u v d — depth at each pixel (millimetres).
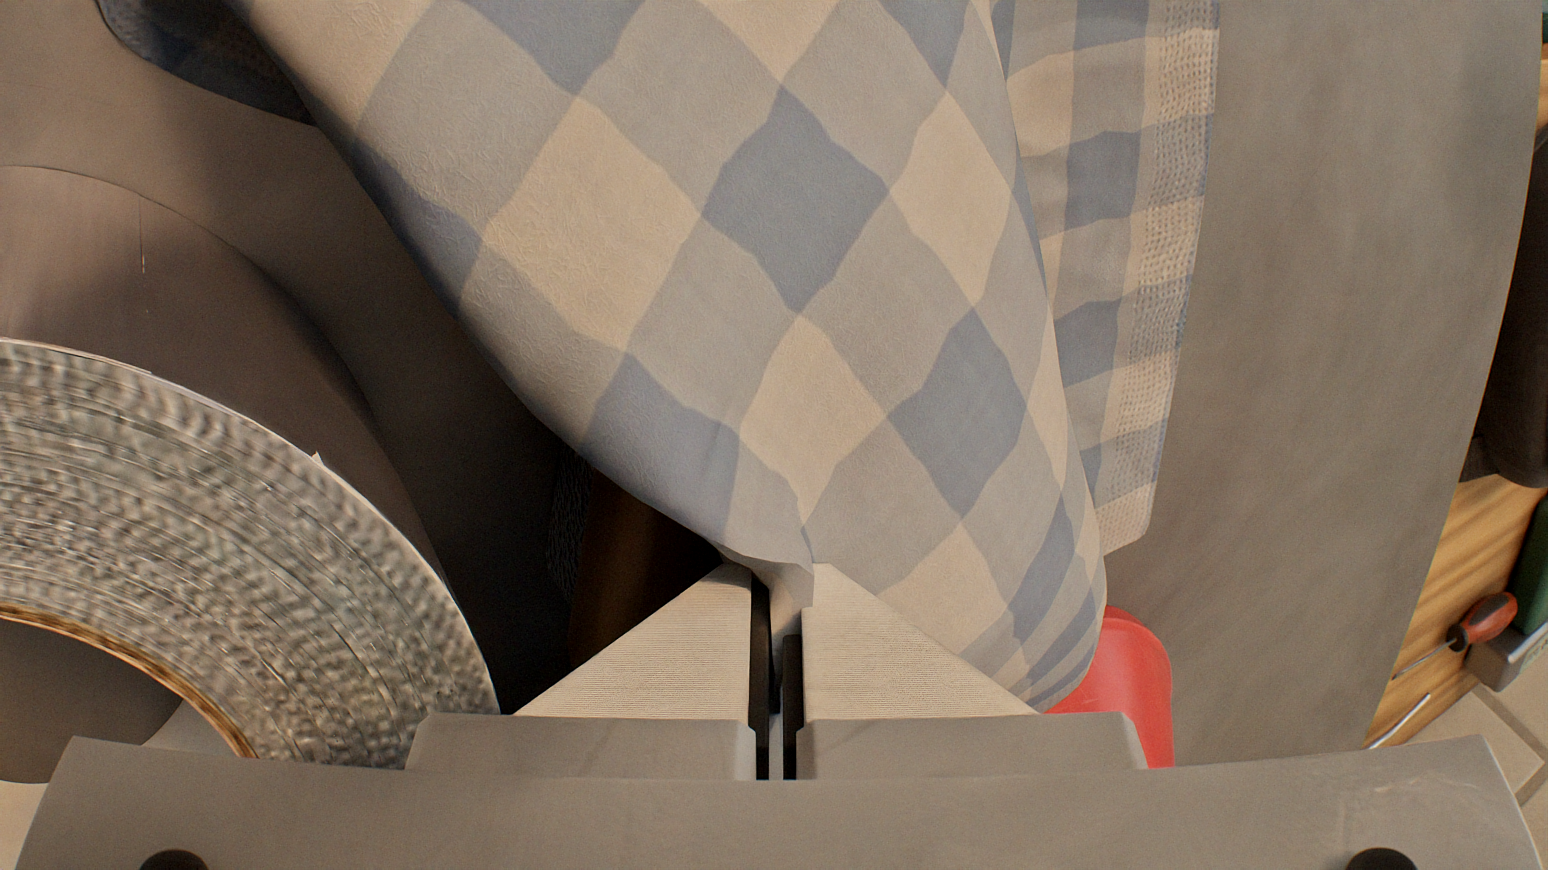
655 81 122
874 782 86
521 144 116
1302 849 78
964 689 118
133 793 82
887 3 137
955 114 144
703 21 125
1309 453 305
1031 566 165
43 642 166
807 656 125
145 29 131
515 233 117
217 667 126
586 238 120
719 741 104
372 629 134
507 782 86
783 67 130
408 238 119
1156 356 252
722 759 102
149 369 107
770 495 135
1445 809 80
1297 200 252
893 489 149
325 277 163
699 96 125
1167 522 288
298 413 126
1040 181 213
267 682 130
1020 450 156
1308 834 80
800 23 131
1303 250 262
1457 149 275
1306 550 331
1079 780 86
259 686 130
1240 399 277
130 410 107
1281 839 79
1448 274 300
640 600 173
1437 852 76
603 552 172
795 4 130
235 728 131
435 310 174
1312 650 368
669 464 126
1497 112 277
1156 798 84
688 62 124
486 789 85
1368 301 285
